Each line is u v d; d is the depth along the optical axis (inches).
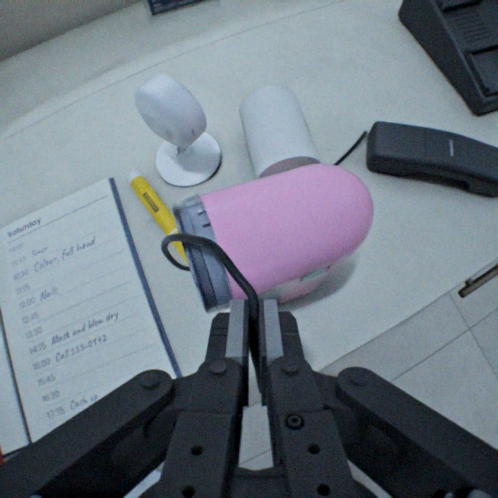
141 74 14.61
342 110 13.65
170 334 11.14
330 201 6.39
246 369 3.97
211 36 15.24
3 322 11.29
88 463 2.59
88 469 2.60
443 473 2.44
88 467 2.59
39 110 14.27
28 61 15.35
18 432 9.92
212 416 2.79
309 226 6.34
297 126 10.88
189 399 3.20
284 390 3.31
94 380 10.37
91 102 14.23
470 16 12.98
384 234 11.99
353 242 6.82
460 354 38.43
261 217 6.25
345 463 2.30
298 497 2.07
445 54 13.55
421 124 13.41
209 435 2.58
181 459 2.36
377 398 3.14
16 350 10.73
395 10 15.71
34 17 14.51
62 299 11.20
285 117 10.87
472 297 40.48
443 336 39.19
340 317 11.17
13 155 13.56
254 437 36.53
